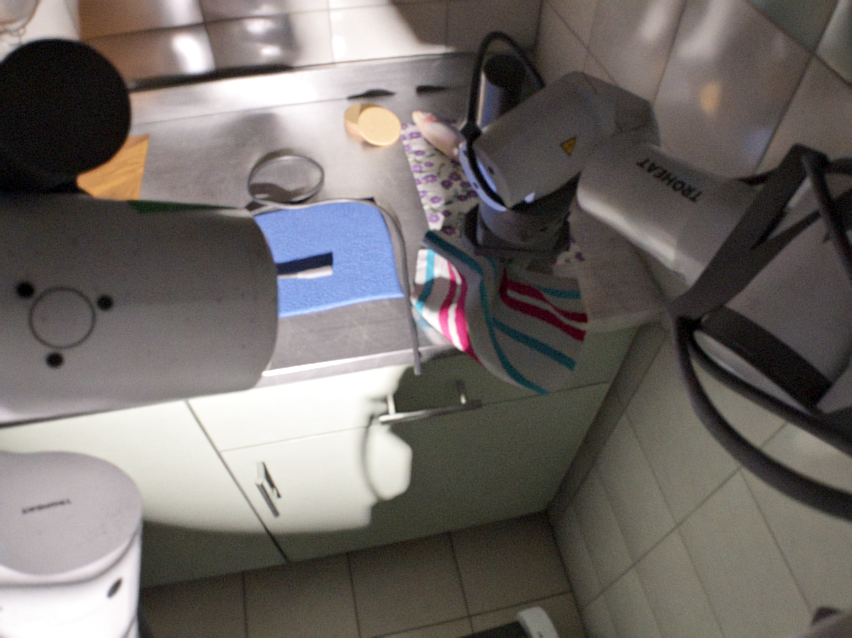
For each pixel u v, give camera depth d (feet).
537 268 2.487
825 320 0.820
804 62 1.516
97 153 0.455
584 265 2.543
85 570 0.573
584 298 2.426
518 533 4.596
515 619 3.960
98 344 0.478
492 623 4.173
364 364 2.251
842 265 0.761
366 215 2.698
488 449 3.232
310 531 3.660
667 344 2.528
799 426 0.769
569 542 4.236
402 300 2.394
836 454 1.639
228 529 3.366
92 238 0.480
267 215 2.686
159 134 3.089
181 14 2.818
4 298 0.424
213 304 0.540
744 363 0.867
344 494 3.300
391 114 3.100
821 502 0.436
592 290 2.455
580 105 1.442
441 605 4.246
